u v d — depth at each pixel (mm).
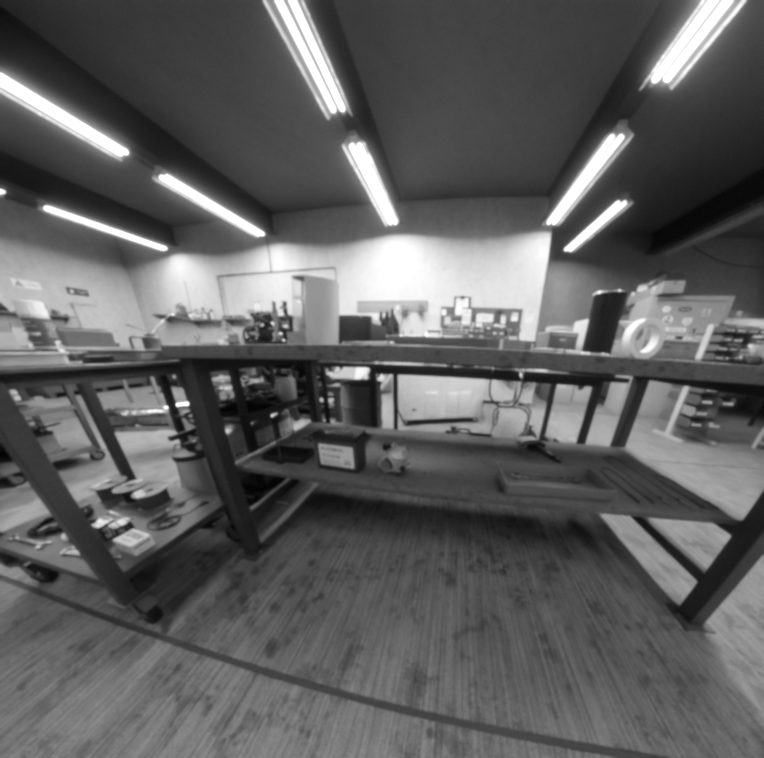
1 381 383
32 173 2559
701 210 3066
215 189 2839
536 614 734
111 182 2883
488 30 1446
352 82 1788
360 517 1179
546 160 2538
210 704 498
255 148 2458
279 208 3643
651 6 1269
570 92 1802
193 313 4491
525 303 3720
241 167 2735
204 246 4160
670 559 936
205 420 694
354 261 3888
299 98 1928
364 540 1033
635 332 579
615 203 2615
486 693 545
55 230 3581
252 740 452
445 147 2446
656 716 496
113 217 3329
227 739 450
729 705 507
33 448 425
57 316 3649
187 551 906
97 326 4241
